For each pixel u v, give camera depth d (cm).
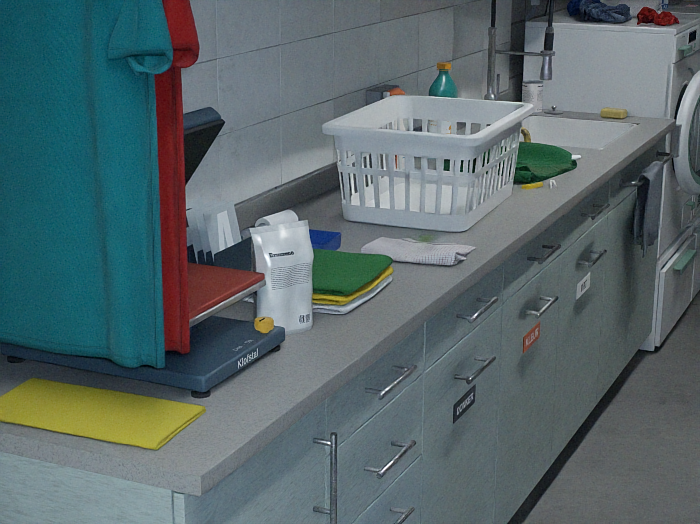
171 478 185.6
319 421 224.9
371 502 251.6
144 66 179.7
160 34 177.5
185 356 217.9
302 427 219.0
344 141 313.8
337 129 311.2
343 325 246.0
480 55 454.4
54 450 193.7
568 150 408.7
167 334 198.6
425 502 280.0
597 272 397.1
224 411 205.7
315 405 215.4
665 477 391.3
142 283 190.4
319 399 216.6
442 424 283.8
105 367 216.7
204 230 269.2
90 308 194.7
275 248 235.1
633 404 446.1
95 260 192.3
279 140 326.4
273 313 237.3
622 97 474.1
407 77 396.9
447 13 420.7
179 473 184.8
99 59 181.0
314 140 344.3
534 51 483.7
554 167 377.3
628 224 428.3
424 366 269.2
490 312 305.1
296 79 330.7
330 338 238.9
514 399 332.2
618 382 465.7
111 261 188.5
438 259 284.0
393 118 354.0
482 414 309.2
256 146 316.0
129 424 198.2
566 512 369.2
